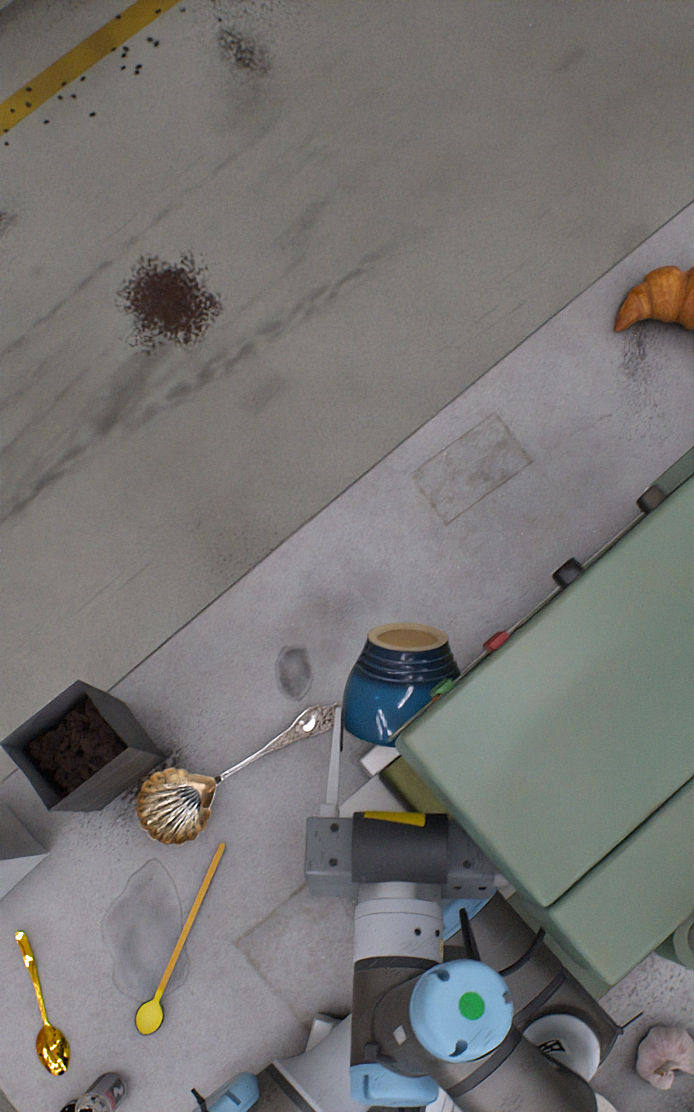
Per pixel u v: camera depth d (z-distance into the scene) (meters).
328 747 1.318
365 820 1.018
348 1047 1.077
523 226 2.282
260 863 1.302
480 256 2.275
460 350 2.252
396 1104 0.985
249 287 2.265
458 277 2.269
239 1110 1.043
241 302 2.262
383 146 2.301
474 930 1.098
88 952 1.290
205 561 2.203
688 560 0.893
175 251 2.274
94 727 1.147
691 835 0.869
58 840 1.304
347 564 1.342
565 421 1.362
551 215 2.286
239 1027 1.281
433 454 1.357
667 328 1.376
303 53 2.326
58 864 1.301
